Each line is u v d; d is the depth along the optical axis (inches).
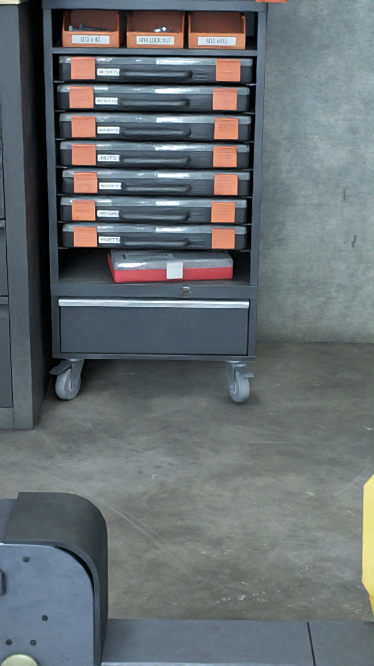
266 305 117.94
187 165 96.36
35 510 54.99
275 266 116.56
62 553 52.67
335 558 77.36
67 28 96.17
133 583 74.04
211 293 99.45
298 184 113.76
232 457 92.29
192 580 74.47
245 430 97.41
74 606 53.59
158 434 96.40
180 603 71.87
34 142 95.18
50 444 94.23
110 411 100.97
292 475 89.31
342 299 117.66
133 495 85.76
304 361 113.62
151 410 101.30
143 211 97.42
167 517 82.56
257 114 94.42
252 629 57.79
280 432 97.11
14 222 91.05
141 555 77.42
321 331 118.82
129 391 105.50
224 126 94.70
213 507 84.10
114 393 104.99
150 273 99.62
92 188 96.62
